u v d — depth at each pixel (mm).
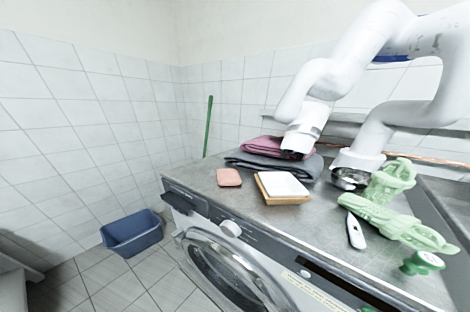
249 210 312
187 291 834
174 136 1193
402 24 263
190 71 963
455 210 331
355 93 558
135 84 858
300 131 332
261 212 307
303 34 571
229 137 1029
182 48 925
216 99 945
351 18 486
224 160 543
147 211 1160
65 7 588
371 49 270
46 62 604
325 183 430
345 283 222
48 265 908
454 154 487
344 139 645
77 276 889
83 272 910
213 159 587
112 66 754
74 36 633
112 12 685
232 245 424
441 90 280
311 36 561
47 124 674
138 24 767
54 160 739
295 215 302
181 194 439
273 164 451
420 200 428
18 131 623
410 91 480
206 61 869
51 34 590
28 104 614
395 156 574
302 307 338
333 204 339
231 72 804
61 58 628
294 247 257
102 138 847
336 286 237
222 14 704
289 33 594
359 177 426
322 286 257
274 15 595
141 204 1226
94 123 794
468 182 497
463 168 490
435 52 257
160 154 1166
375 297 202
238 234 324
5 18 511
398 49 288
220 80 866
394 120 387
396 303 189
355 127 604
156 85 942
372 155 462
